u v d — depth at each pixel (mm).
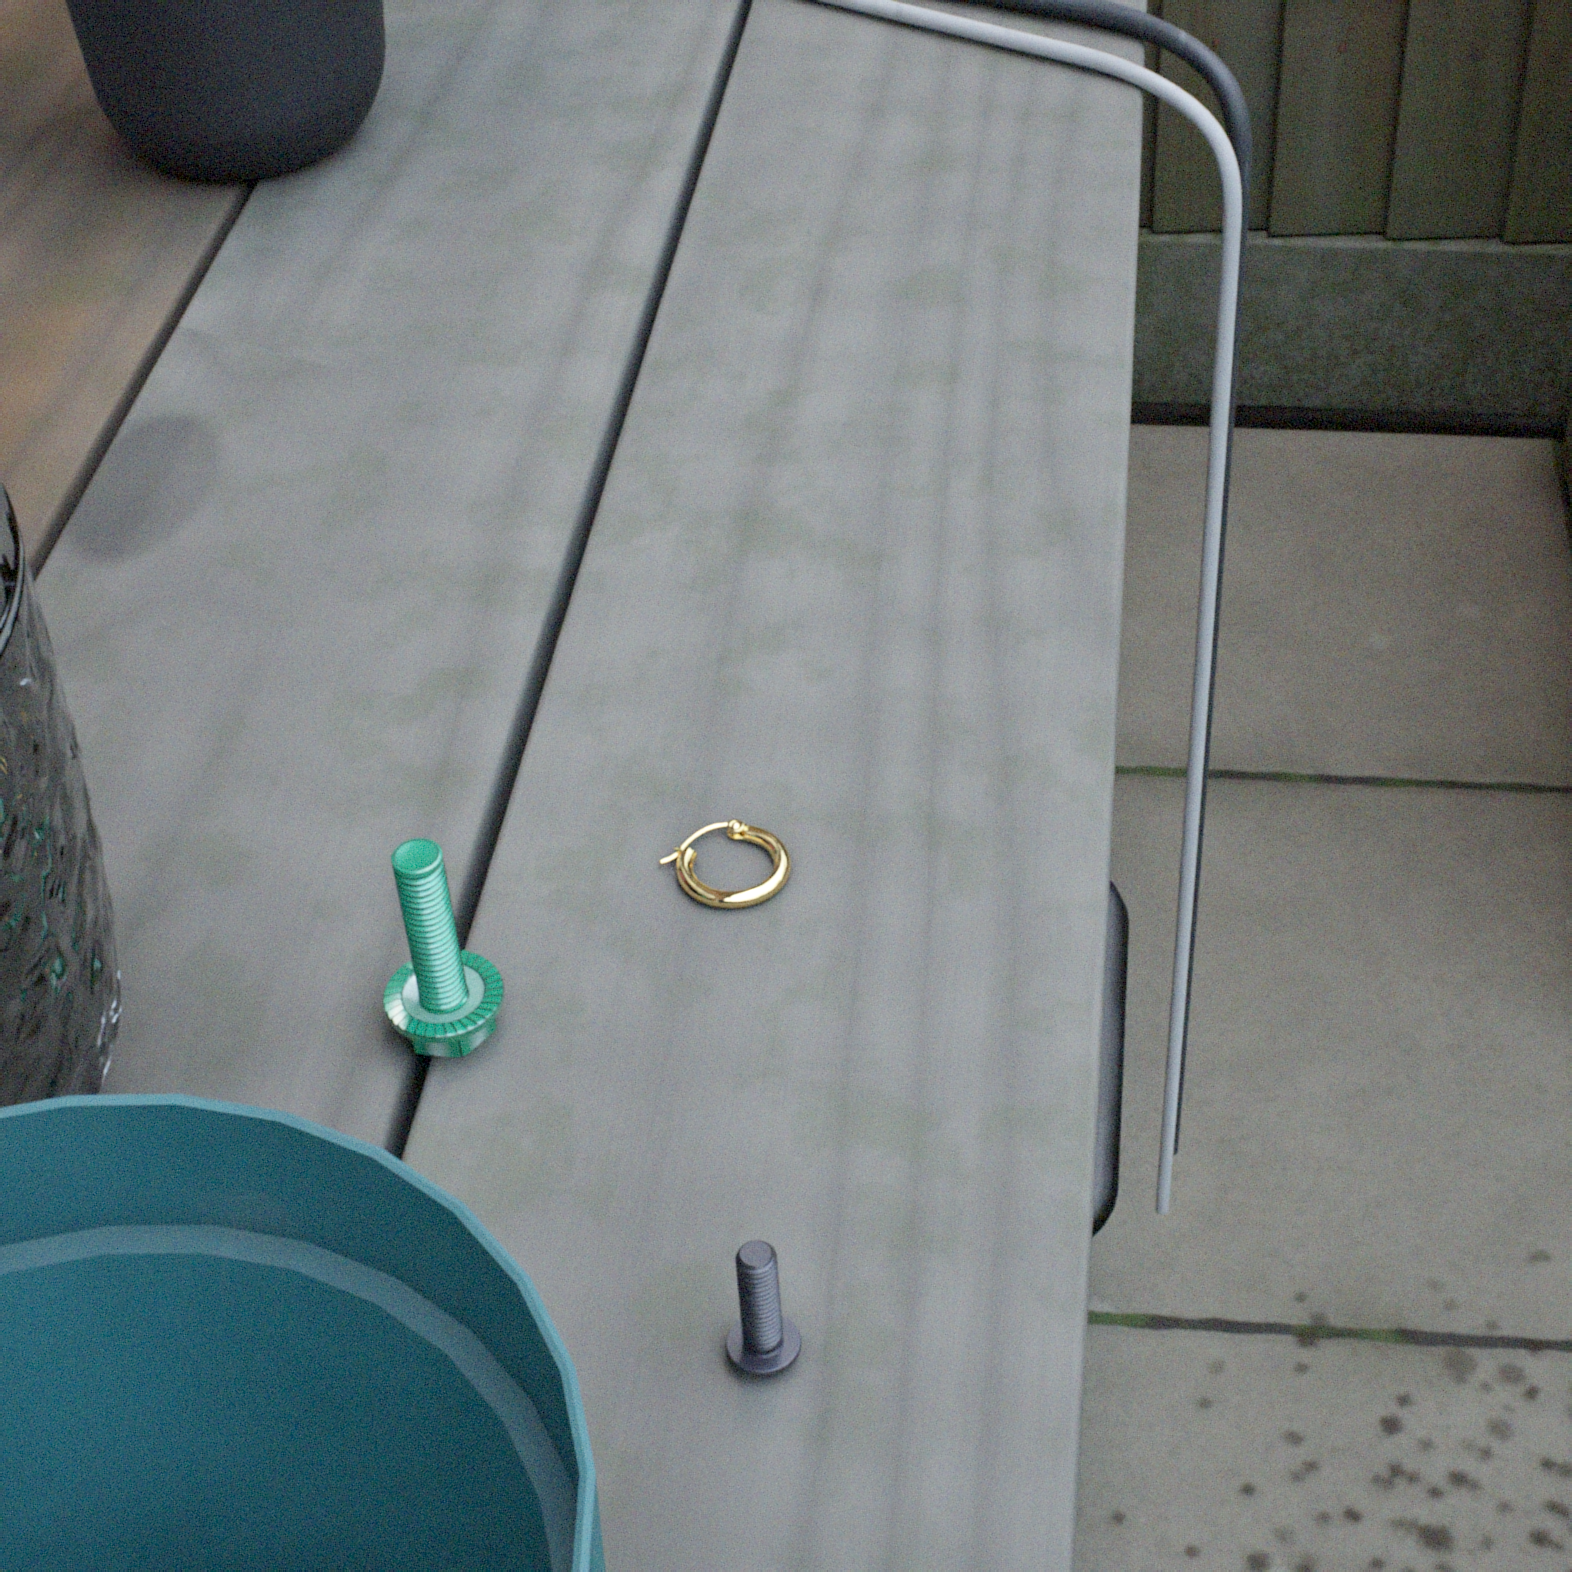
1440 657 1817
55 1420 300
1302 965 1600
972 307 585
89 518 539
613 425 564
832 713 481
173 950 442
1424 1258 1427
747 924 440
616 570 517
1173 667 1822
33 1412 298
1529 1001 1568
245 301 602
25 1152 283
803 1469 359
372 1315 284
